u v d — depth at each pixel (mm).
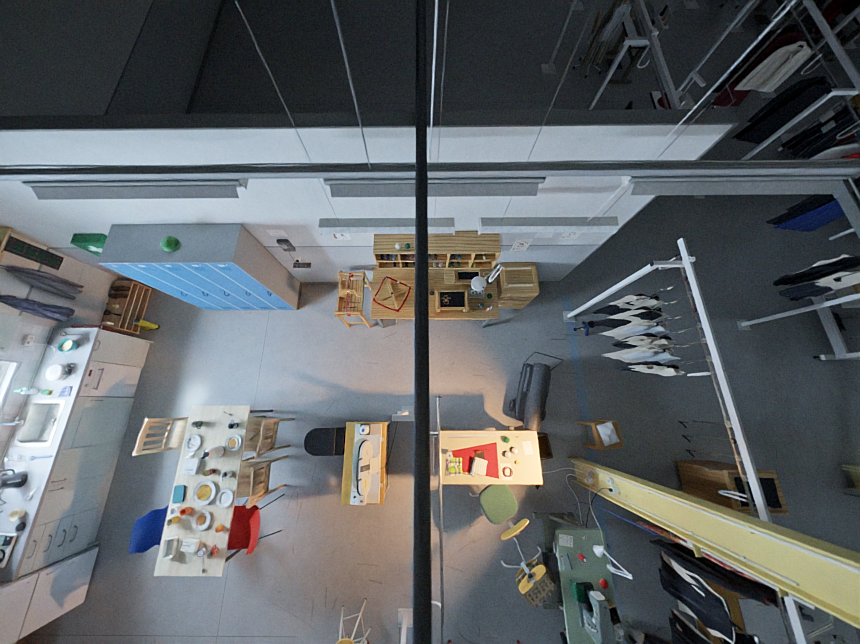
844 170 2026
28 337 3667
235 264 3267
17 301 3509
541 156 2465
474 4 7299
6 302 3443
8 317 3295
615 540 3922
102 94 4578
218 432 3689
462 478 3470
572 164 2038
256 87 6521
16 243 3463
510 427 4306
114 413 4185
